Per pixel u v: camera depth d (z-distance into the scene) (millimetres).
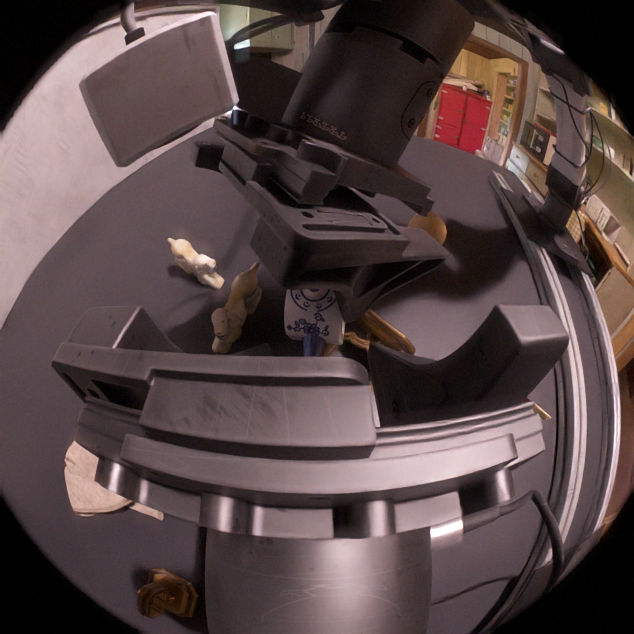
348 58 57
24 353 201
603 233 557
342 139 79
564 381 183
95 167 413
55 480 115
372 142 80
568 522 71
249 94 56
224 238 320
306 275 73
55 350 212
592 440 139
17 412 142
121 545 101
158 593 60
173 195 410
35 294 274
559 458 139
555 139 815
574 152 155
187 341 231
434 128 3282
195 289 269
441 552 118
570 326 205
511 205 358
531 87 951
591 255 811
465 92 2369
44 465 119
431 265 131
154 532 122
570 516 75
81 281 284
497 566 90
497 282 283
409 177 95
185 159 540
